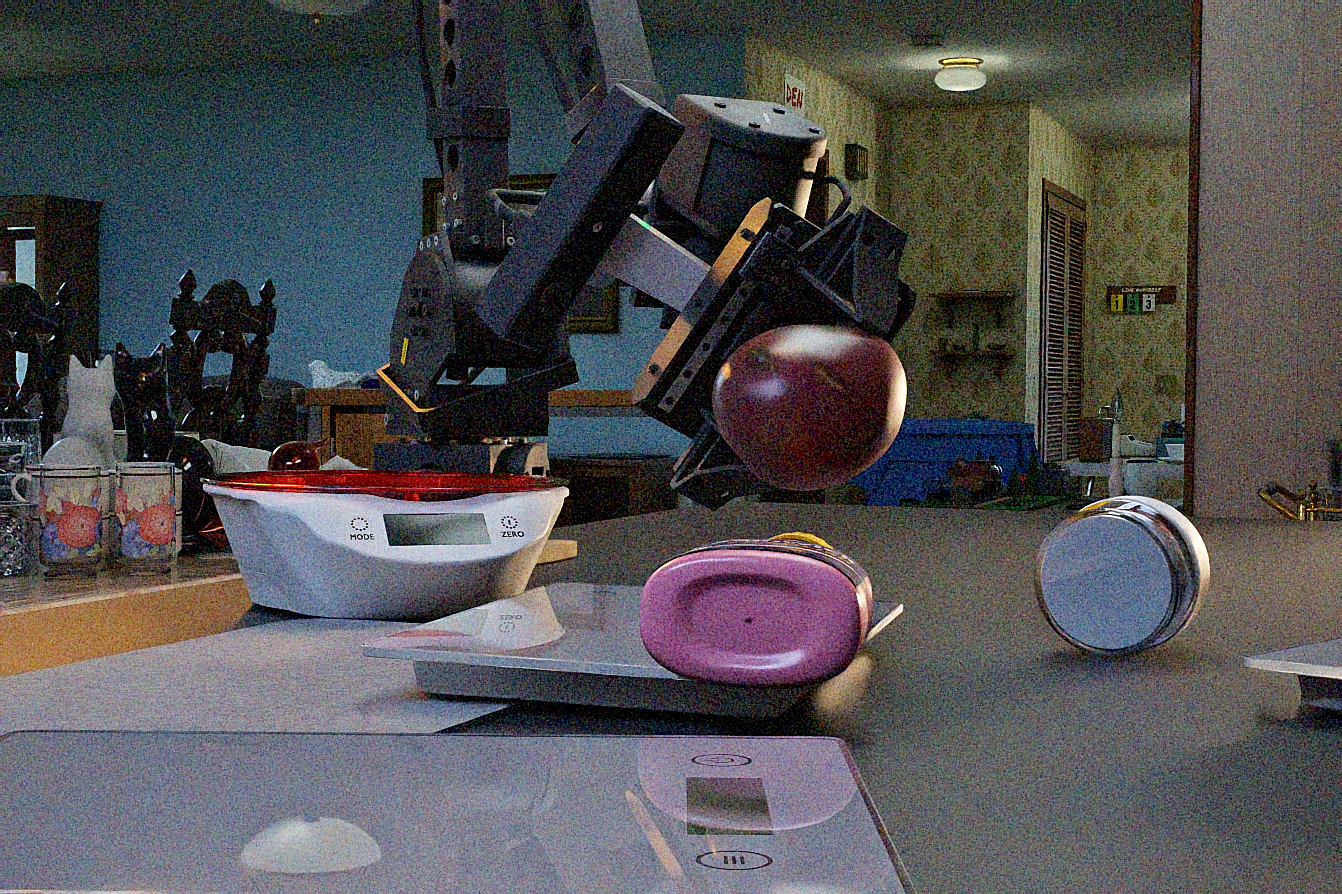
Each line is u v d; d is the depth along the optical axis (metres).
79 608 0.964
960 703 0.699
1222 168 4.048
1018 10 7.204
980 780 0.563
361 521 0.892
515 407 1.203
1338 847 0.484
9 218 8.580
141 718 0.640
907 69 8.573
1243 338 4.041
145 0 7.156
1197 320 4.075
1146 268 11.287
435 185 8.164
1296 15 3.984
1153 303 11.236
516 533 0.915
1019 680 0.755
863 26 7.553
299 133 8.452
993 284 9.580
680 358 0.859
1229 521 1.663
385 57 8.279
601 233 0.850
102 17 7.500
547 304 0.853
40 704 0.666
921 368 9.730
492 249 1.197
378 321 8.326
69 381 2.797
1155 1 7.014
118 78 8.811
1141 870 0.460
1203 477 4.079
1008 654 0.828
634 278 0.868
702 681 0.601
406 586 0.896
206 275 8.656
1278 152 4.005
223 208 8.613
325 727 0.626
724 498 0.867
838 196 8.919
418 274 1.186
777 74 8.050
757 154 0.886
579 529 1.510
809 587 0.592
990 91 9.193
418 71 8.220
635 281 0.869
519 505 0.929
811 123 0.920
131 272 8.811
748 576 0.596
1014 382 9.553
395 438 4.179
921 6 7.144
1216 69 4.047
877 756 0.598
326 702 0.675
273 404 5.352
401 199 8.267
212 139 8.625
